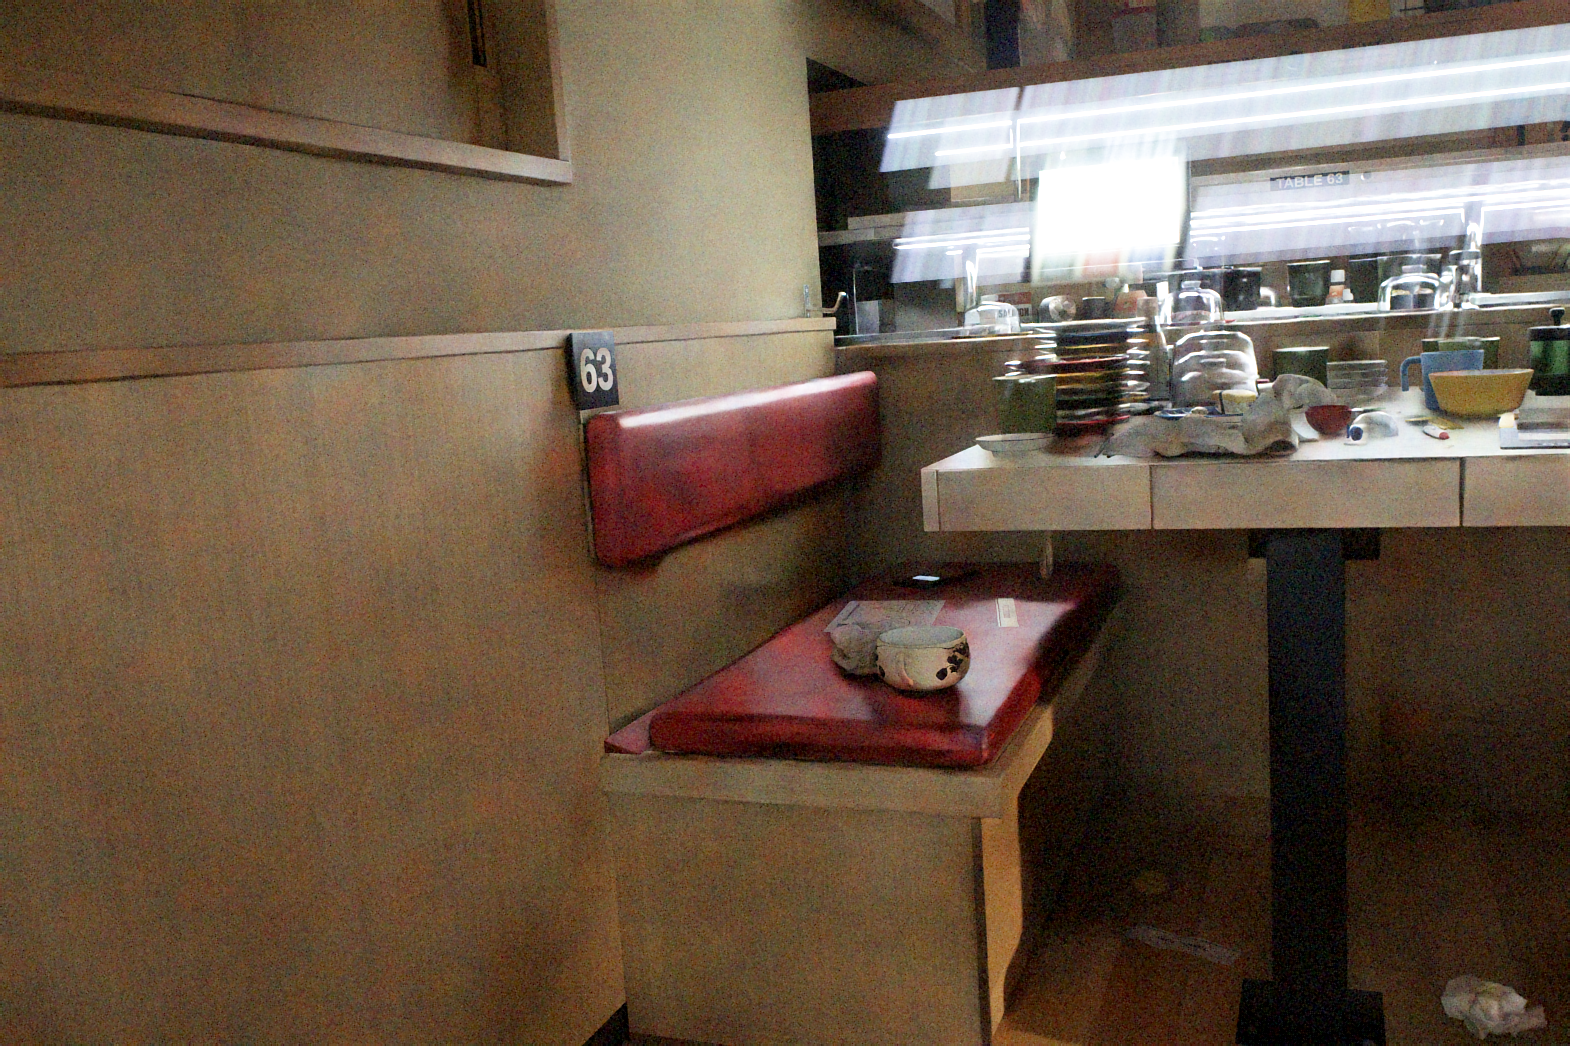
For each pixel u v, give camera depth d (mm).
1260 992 1676
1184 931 1865
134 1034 978
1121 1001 1688
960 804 1448
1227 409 1651
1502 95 5519
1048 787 1924
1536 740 2180
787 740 1521
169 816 1008
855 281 3216
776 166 2177
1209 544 2308
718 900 1587
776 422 1973
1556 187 2189
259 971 1092
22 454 897
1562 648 2144
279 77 1189
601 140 1651
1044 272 2193
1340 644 1499
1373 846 2109
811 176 2324
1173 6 2439
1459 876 1982
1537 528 2128
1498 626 2171
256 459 1092
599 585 1603
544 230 1530
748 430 1879
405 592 1267
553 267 1547
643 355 1710
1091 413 1637
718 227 1967
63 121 948
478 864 1372
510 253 1466
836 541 2374
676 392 1796
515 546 1438
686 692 1805
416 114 1368
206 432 1044
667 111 1818
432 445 1306
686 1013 1629
